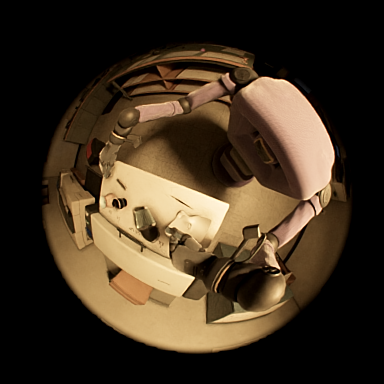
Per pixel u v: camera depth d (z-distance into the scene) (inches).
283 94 3.88
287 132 5.69
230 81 6.86
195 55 10.07
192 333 9.60
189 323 14.41
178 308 20.73
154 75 25.55
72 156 47.15
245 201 50.43
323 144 3.83
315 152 4.80
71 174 25.62
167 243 16.78
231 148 31.16
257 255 6.56
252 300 2.22
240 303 2.63
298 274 29.47
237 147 18.86
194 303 24.96
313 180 5.72
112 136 7.68
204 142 48.55
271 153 9.08
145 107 8.15
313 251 27.58
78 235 17.80
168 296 19.58
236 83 6.92
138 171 15.68
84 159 56.30
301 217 8.38
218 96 10.37
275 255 52.77
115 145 8.90
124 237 15.86
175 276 13.91
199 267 5.42
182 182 51.70
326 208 27.52
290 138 5.77
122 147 51.88
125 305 12.47
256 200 49.89
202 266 5.39
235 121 11.25
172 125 48.41
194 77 25.60
